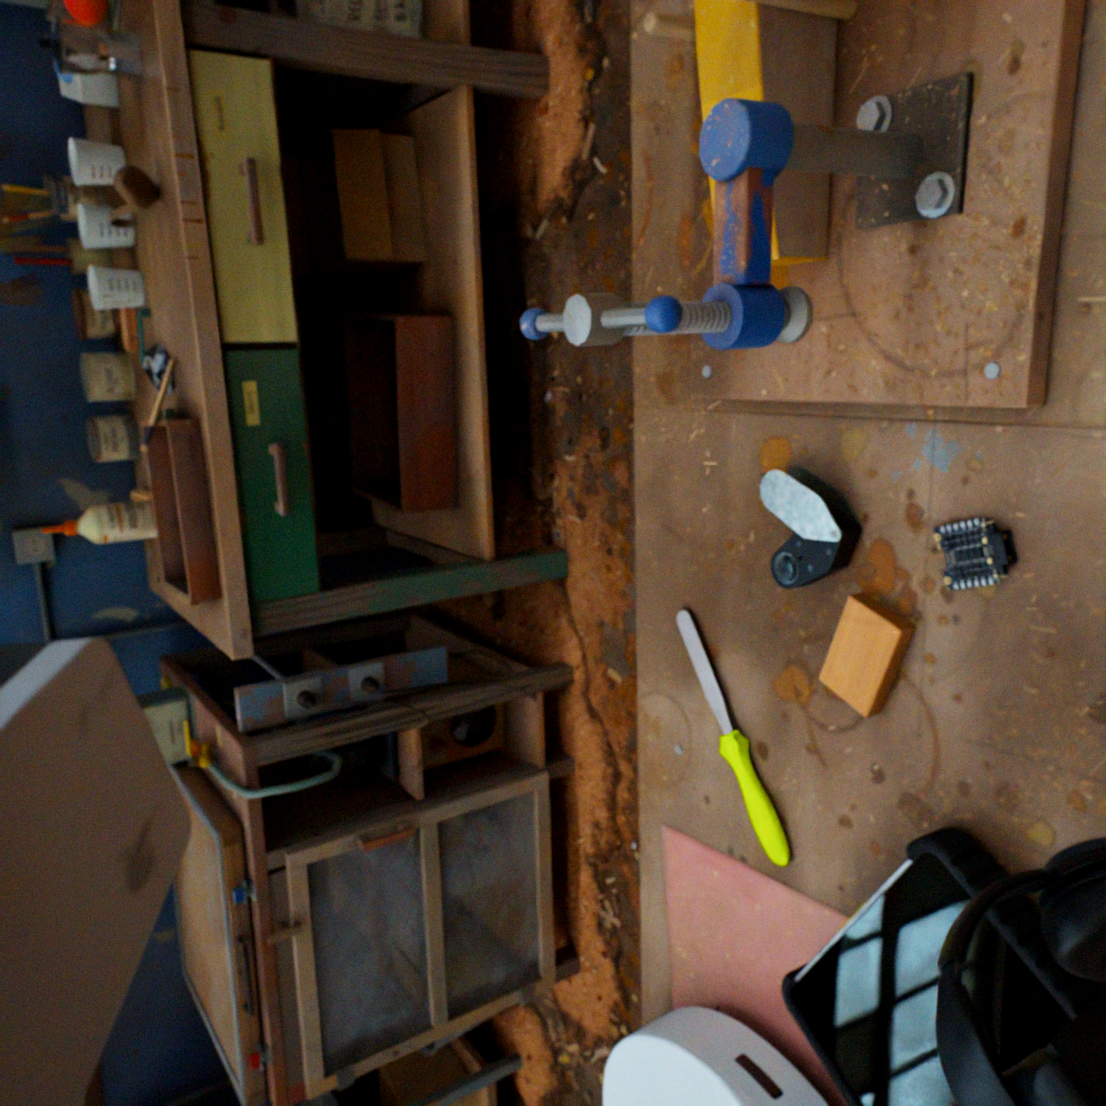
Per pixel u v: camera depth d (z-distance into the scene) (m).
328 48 1.913
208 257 1.833
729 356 0.714
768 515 0.729
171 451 1.894
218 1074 3.025
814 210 0.615
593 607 2.363
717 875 0.844
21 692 0.063
